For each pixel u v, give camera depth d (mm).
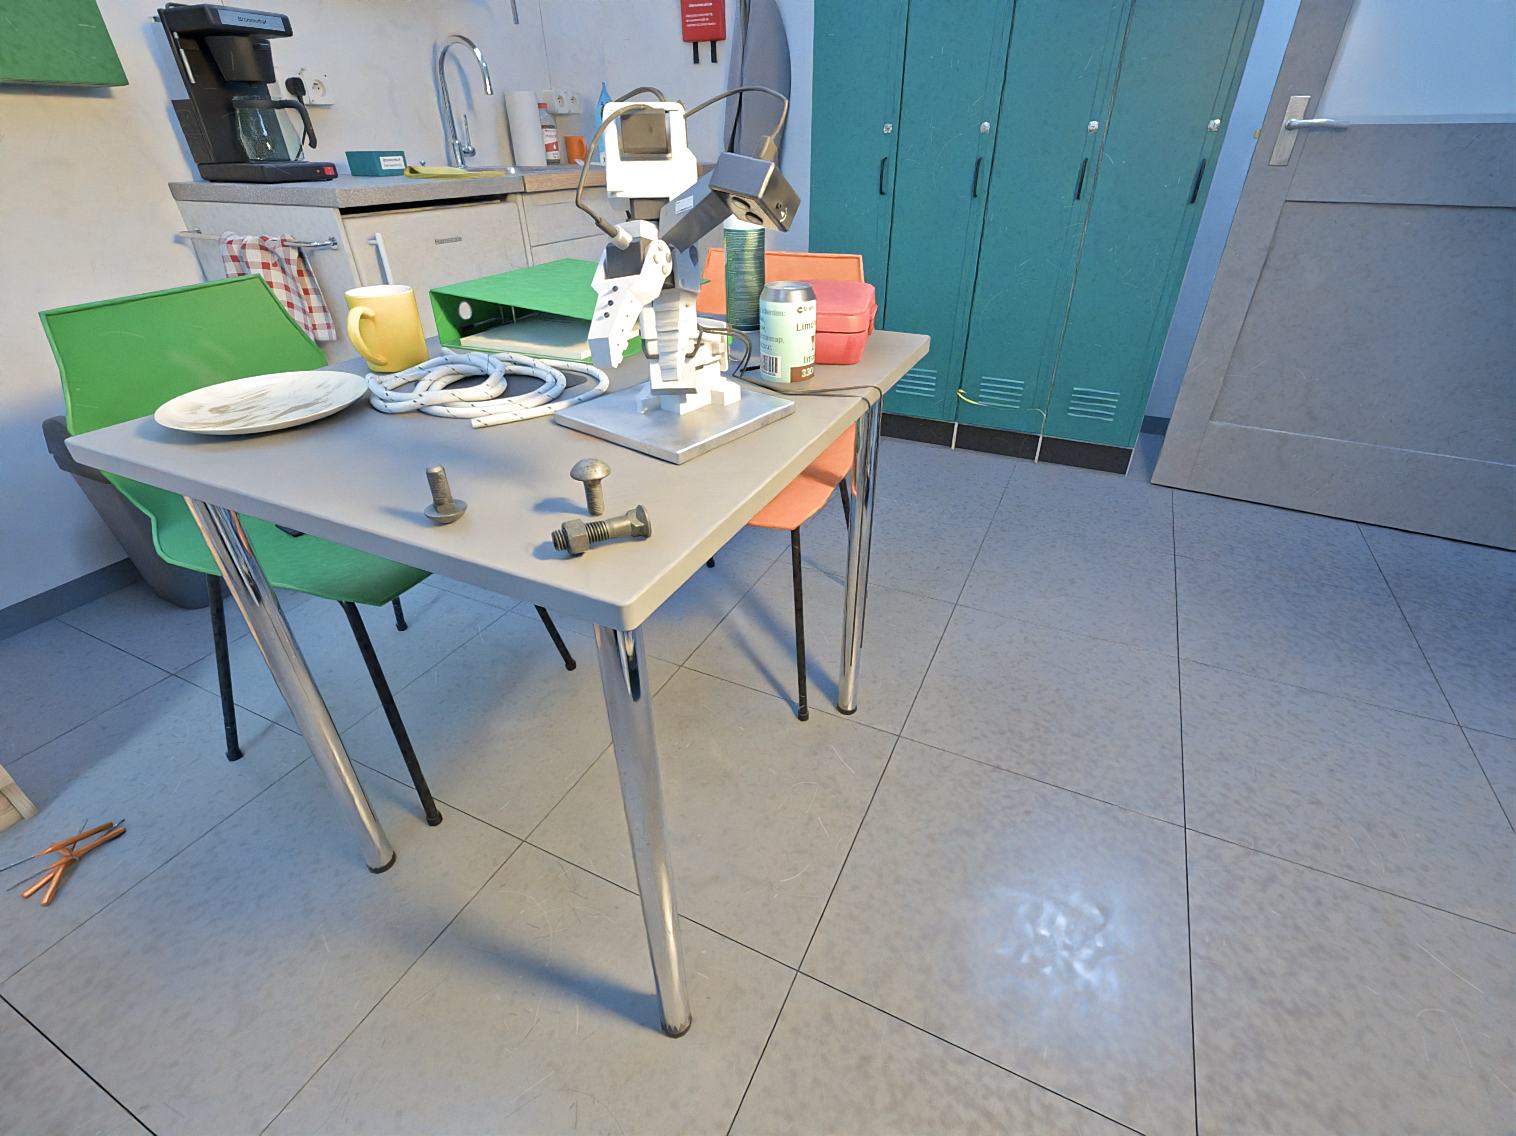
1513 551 1953
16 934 1030
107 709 1436
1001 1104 844
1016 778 1271
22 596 1651
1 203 1480
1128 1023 920
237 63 1566
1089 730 1373
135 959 997
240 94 1685
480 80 2440
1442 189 1692
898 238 2320
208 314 1143
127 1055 893
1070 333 2235
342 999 950
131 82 1622
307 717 935
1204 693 1462
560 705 1440
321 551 1079
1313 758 1309
